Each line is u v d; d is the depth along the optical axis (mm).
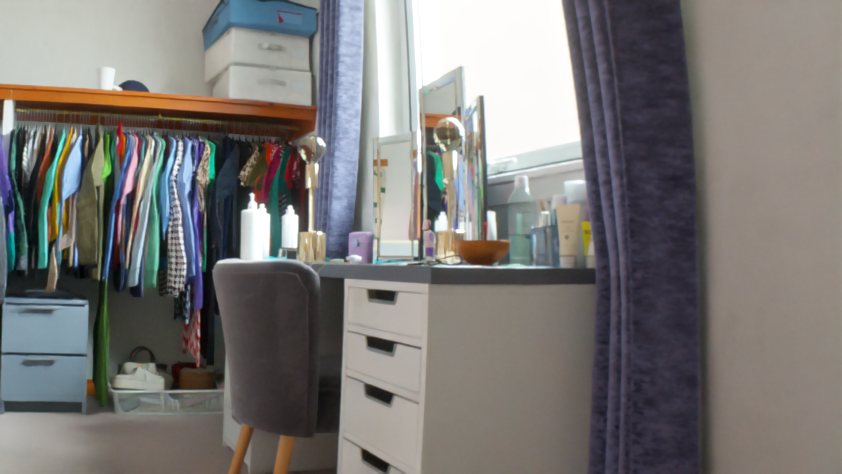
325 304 2204
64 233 2877
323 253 1845
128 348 3403
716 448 1075
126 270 2943
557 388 1191
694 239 1107
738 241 1056
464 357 1155
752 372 1021
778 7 1000
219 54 3253
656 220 1125
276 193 2989
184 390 2984
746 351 1033
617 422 1131
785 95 986
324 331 2197
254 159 3026
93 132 3450
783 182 986
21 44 3414
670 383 1085
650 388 1085
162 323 3444
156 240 2866
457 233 1522
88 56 3474
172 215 2925
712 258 1104
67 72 3448
